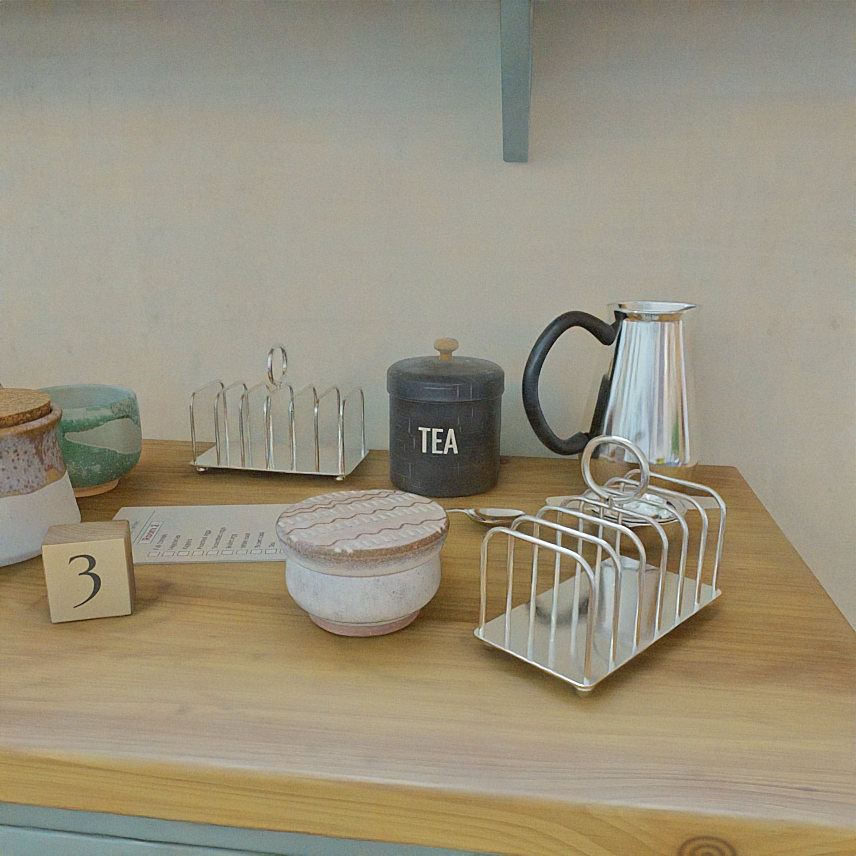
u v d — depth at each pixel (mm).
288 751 367
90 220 815
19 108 794
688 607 476
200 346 835
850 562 810
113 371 855
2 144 805
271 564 554
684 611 472
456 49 730
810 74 700
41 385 870
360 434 839
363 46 739
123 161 795
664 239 751
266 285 810
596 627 453
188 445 817
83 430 639
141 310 833
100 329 844
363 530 453
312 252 795
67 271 832
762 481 799
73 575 469
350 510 482
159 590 516
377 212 777
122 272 825
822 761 364
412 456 676
